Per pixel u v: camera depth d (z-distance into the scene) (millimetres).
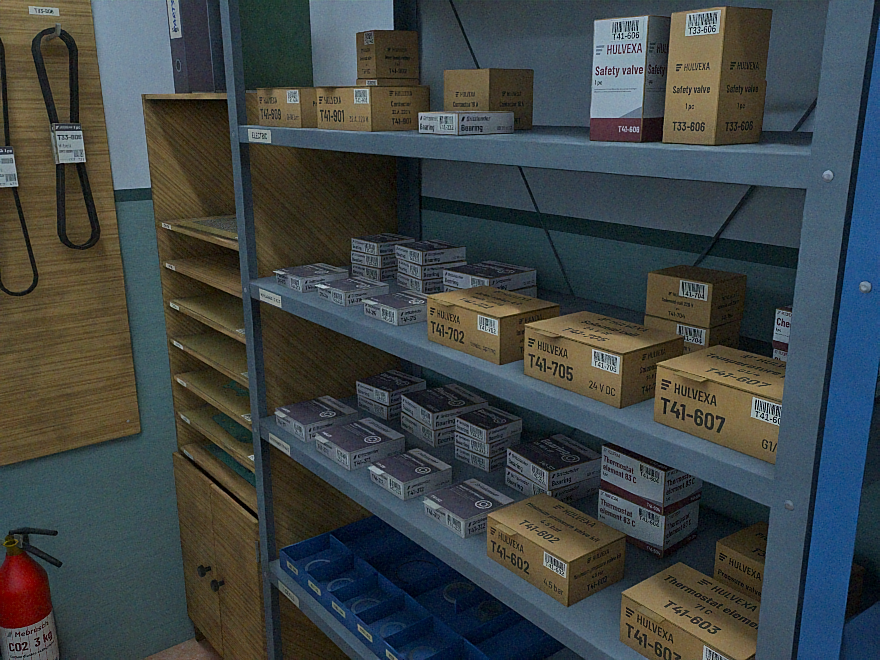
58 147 1839
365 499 1426
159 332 2150
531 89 1296
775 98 1172
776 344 1023
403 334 1280
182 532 2272
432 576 1729
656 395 921
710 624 956
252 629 1969
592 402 989
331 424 1661
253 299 1695
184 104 2042
